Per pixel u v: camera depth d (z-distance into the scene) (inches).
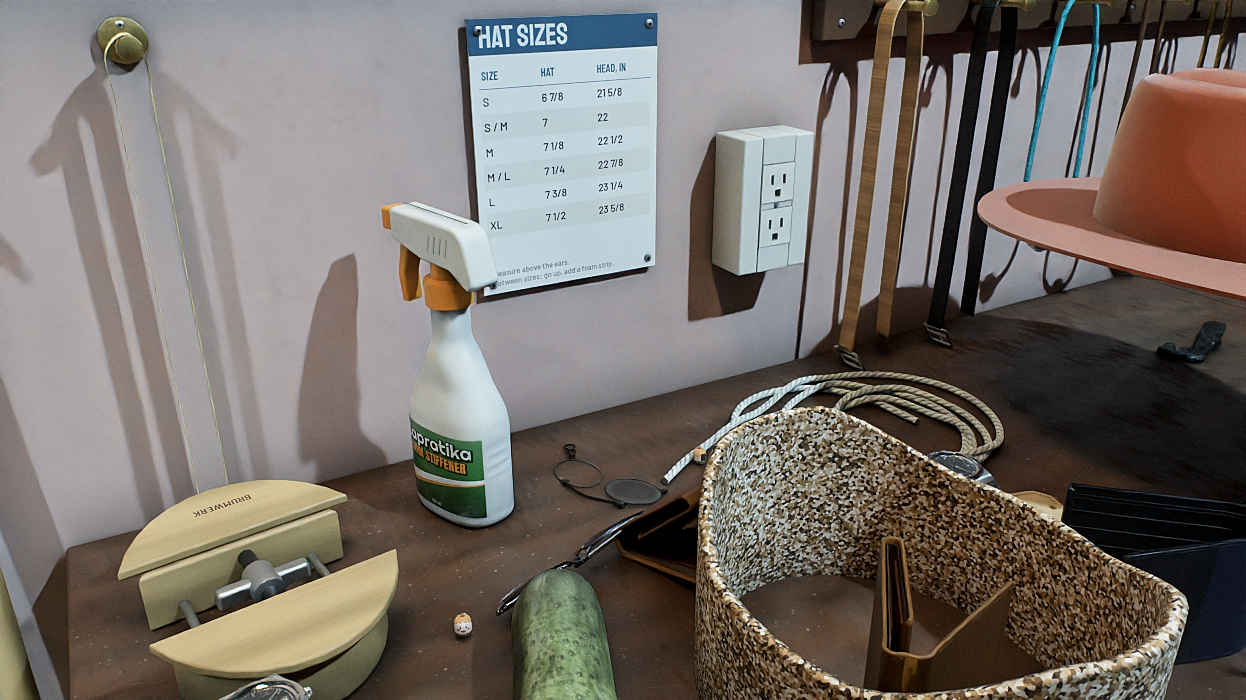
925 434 31.75
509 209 28.86
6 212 22.53
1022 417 32.91
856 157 35.74
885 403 33.37
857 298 35.15
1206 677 21.17
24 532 25.21
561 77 28.25
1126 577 18.49
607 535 26.27
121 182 23.54
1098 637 19.55
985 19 33.81
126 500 26.28
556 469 29.59
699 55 30.73
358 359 28.34
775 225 32.42
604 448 30.83
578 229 30.34
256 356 26.75
